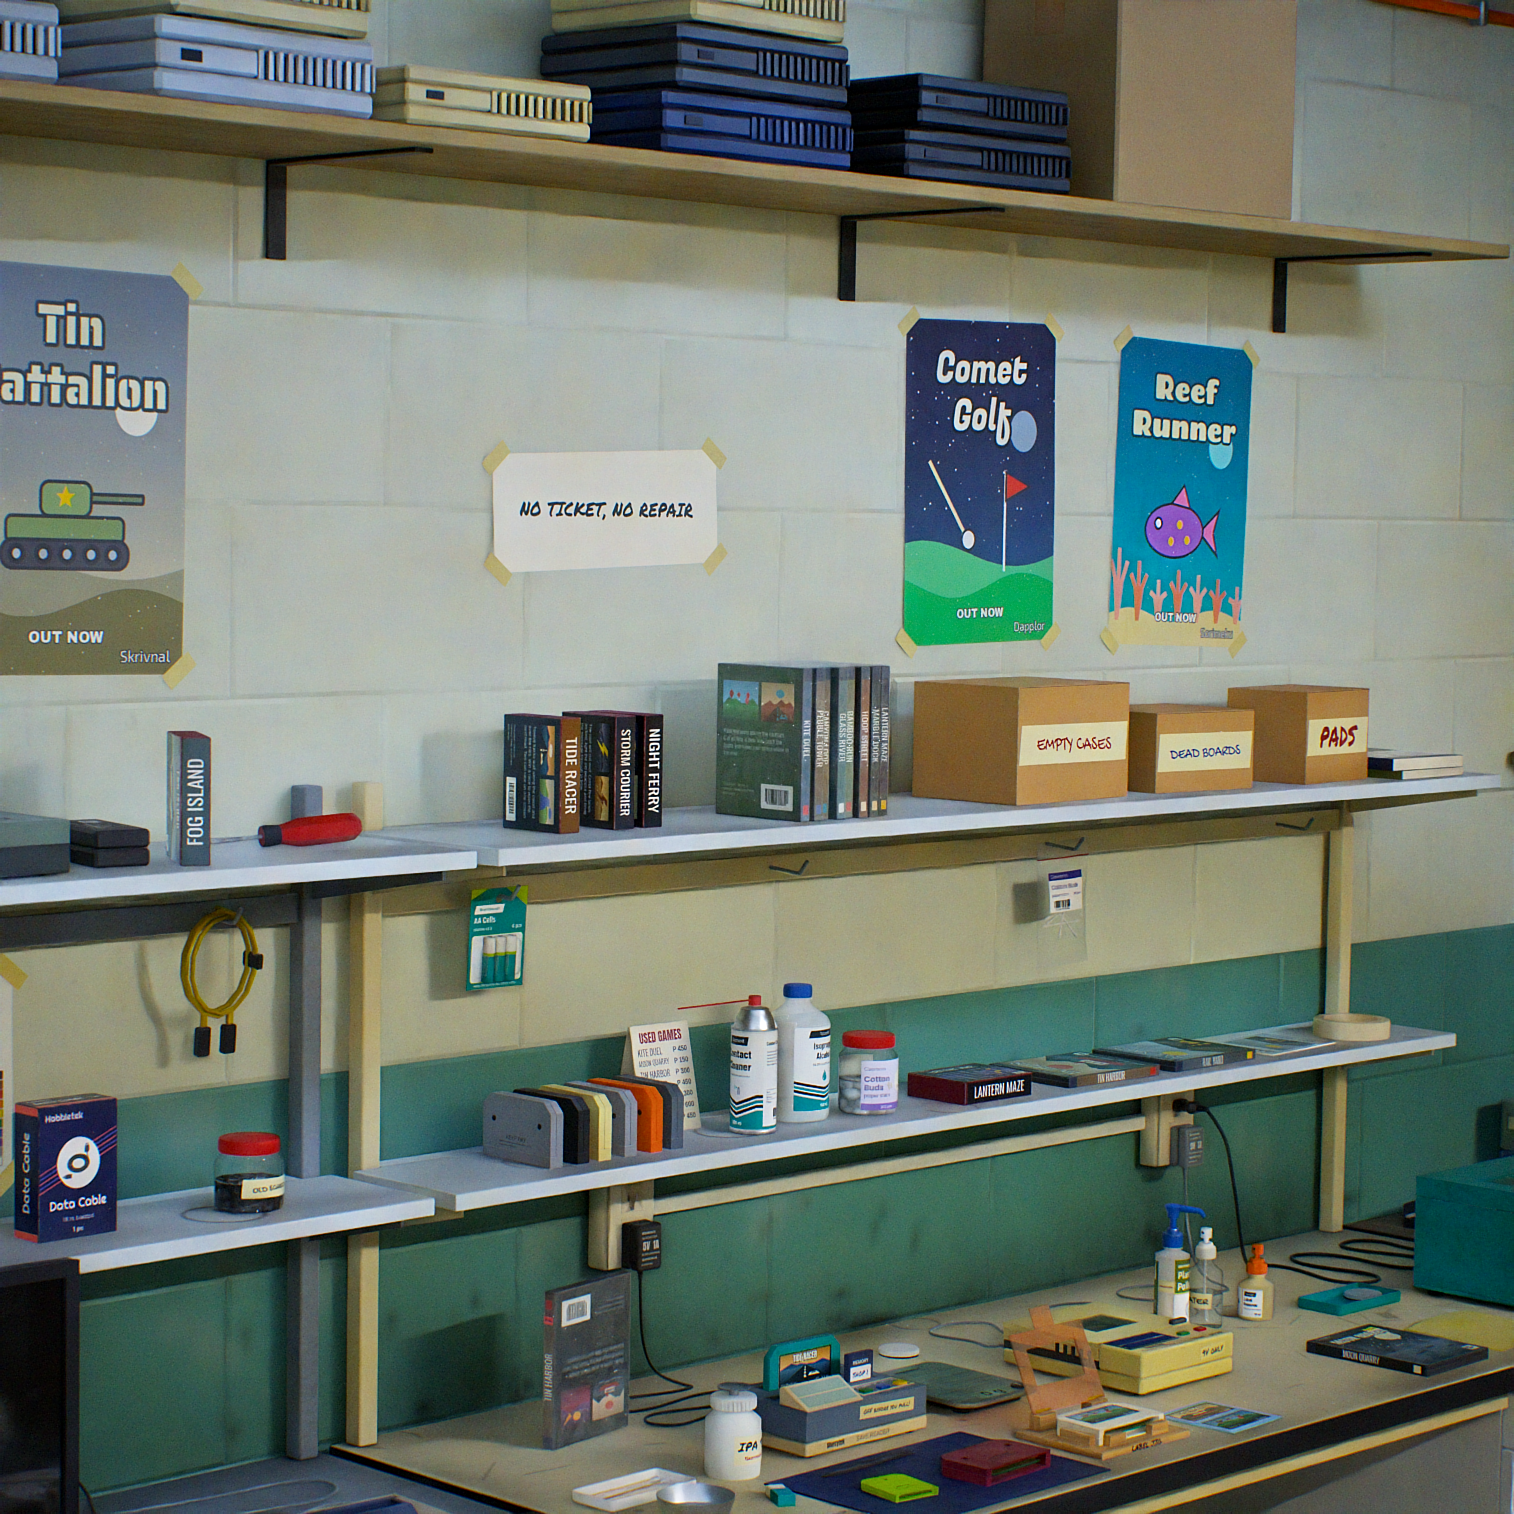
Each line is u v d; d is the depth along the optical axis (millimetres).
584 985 4087
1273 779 4678
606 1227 4086
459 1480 3730
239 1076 3750
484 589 3944
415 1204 3661
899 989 4462
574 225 4003
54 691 3559
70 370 3545
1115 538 4698
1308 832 4993
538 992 4038
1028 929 4627
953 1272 4567
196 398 3657
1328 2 4951
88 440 3566
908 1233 4502
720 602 4200
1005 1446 3819
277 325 3723
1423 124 5126
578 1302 3868
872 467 4367
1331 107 4971
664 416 4117
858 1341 4378
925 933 4489
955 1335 4418
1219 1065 4642
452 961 3946
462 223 3889
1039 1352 4225
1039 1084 4465
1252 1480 4015
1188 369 4782
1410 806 5210
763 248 4212
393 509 3849
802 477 4283
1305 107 4931
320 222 3754
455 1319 3982
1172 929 4838
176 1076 3693
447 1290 3971
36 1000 3567
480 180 3896
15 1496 3224
